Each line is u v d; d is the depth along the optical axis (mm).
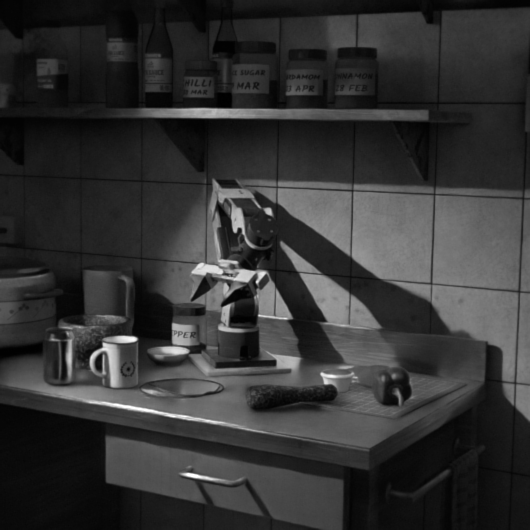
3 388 2273
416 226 2447
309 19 2532
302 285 2606
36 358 2540
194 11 2624
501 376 2380
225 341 2456
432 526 2495
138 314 2825
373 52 2288
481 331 2393
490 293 2375
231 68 2547
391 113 2183
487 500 2423
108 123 2849
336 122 2522
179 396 2200
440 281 2430
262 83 2424
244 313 2445
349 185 2520
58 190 2952
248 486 2008
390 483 1936
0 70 3017
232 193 2488
